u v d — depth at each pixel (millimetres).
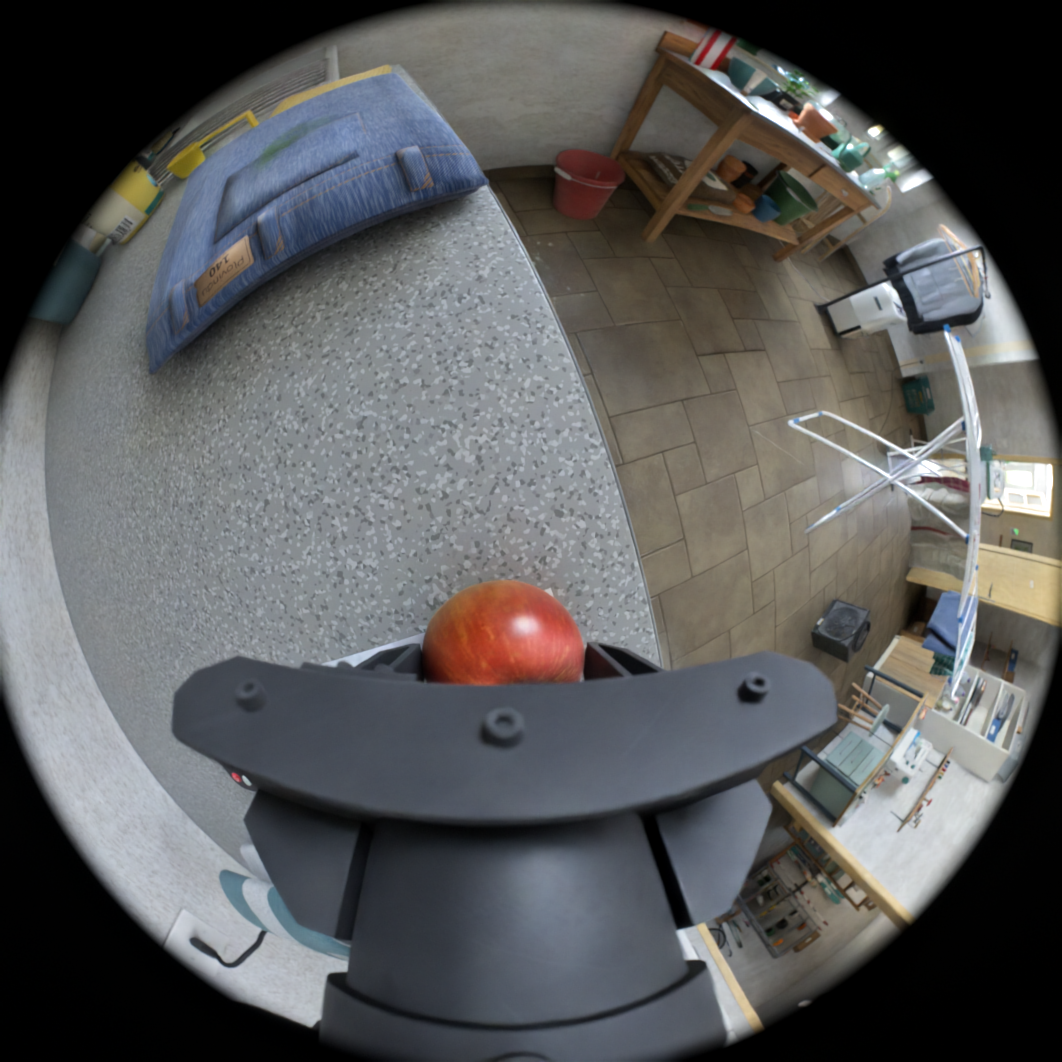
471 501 139
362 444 129
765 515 1179
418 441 132
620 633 157
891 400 1271
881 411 1260
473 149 597
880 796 782
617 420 1041
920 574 1423
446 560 141
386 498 134
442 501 138
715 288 1005
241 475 121
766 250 993
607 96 332
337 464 129
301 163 59
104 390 81
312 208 74
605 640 157
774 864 2307
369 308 119
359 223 91
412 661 95
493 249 121
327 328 117
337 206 79
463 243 118
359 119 56
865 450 1258
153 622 119
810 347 1106
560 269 931
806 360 1112
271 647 135
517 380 134
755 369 1080
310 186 67
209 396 110
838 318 1003
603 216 900
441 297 123
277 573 131
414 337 125
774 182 524
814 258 1030
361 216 86
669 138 531
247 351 111
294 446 124
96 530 98
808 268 1037
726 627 1228
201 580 124
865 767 875
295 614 135
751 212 724
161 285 60
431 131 70
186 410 108
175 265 59
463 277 122
